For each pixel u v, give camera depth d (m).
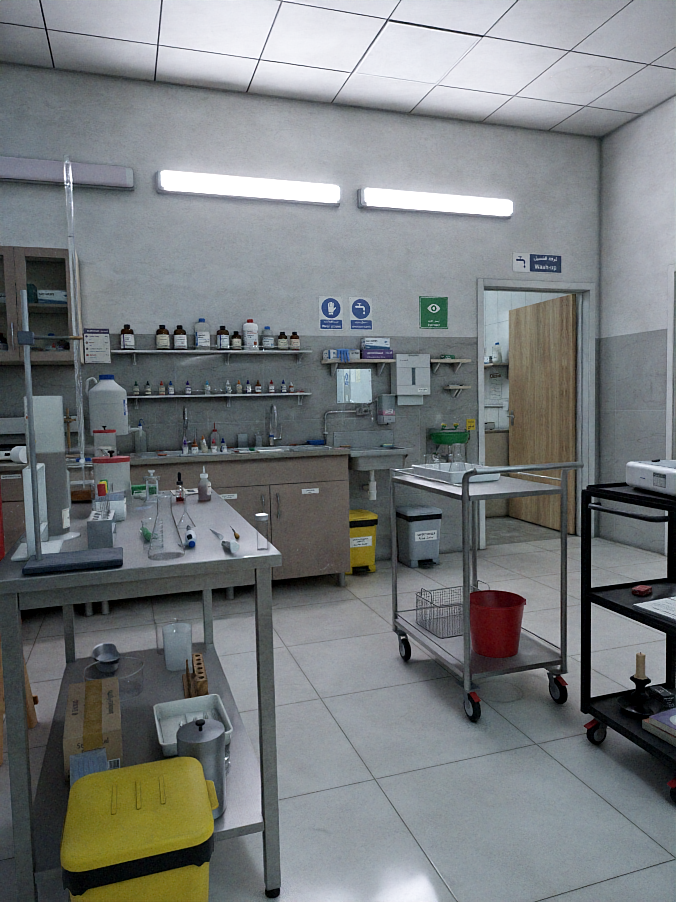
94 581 1.372
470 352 5.030
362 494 4.822
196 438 4.419
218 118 4.334
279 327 4.550
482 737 2.289
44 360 3.803
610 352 5.284
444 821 1.838
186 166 4.289
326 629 3.419
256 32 3.666
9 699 1.355
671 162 4.620
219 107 4.331
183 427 4.320
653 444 4.896
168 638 3.342
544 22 3.635
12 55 3.842
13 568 1.414
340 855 1.710
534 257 5.152
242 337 4.474
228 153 4.368
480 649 2.559
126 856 1.160
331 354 4.535
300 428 4.643
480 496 2.350
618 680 2.722
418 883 1.604
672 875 1.610
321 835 1.791
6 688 1.352
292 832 1.806
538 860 1.674
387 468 4.504
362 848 1.734
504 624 2.502
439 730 2.345
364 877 1.628
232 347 4.380
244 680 2.810
